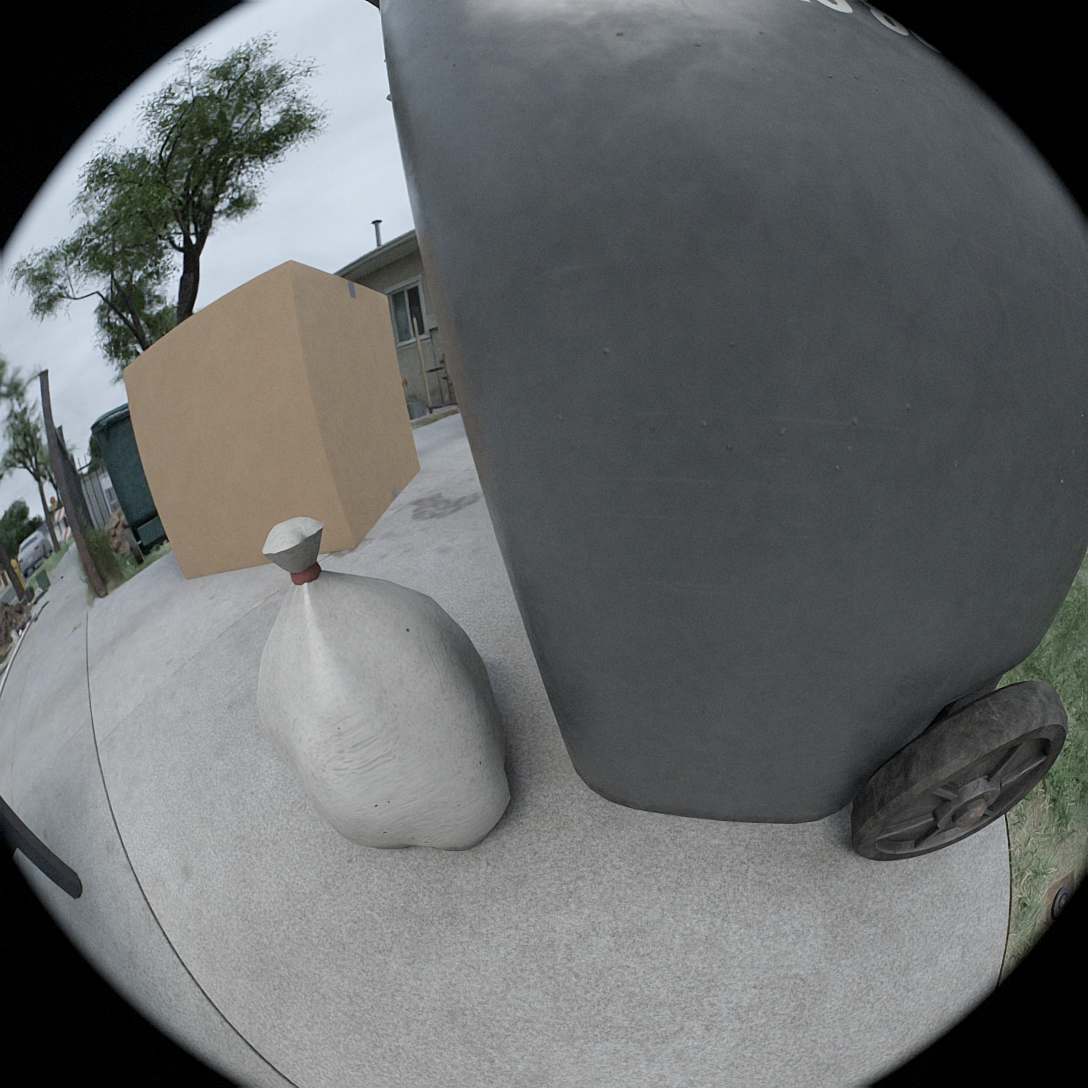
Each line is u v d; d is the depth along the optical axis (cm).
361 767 23.5
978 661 13.8
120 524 207.0
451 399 556.5
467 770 29.0
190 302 255.8
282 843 31.8
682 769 28.8
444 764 27.6
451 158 11.5
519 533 22.7
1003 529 10.3
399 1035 12.2
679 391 14.4
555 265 13.1
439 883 30.1
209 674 62.1
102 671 58.9
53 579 199.8
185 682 59.1
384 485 142.4
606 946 22.9
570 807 38.4
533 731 49.3
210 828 30.4
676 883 27.9
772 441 14.0
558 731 48.8
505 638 67.9
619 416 15.9
